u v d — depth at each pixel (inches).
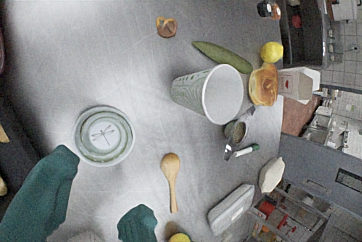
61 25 5.52
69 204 8.28
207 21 9.89
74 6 5.49
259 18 12.87
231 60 10.48
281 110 20.89
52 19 5.13
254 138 18.00
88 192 8.88
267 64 14.00
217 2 9.78
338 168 48.73
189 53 9.97
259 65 14.68
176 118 10.96
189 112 11.42
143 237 2.65
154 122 10.13
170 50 9.20
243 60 10.98
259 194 26.48
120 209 10.59
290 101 104.21
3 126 3.72
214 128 13.37
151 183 11.45
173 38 9.04
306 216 81.53
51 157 2.00
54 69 6.09
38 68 5.59
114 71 7.86
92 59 7.02
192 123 11.87
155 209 12.51
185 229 16.13
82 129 7.40
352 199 33.11
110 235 10.75
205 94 9.98
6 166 5.46
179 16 8.72
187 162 12.81
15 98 5.25
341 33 35.29
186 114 11.33
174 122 10.97
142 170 10.69
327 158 57.07
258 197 26.80
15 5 3.61
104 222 10.12
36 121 6.22
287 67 68.70
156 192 11.98
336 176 45.90
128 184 10.38
